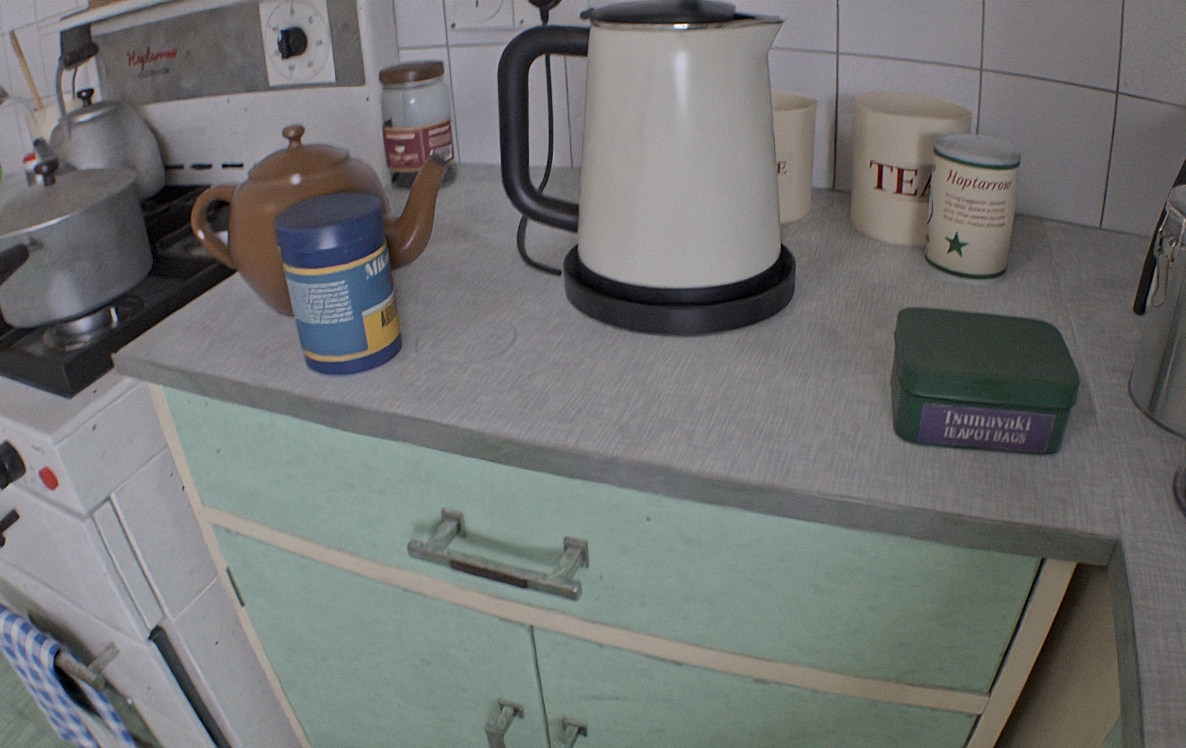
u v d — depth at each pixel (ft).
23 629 2.396
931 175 2.129
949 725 1.635
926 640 1.533
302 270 1.726
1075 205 2.479
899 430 1.519
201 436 2.112
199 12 3.118
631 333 1.958
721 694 1.839
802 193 2.522
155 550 2.290
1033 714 1.698
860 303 2.037
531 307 2.109
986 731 1.609
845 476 1.446
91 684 2.245
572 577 1.704
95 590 2.234
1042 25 2.239
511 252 2.438
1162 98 2.164
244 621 2.580
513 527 1.797
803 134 2.415
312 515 2.072
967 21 2.341
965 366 1.430
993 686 1.555
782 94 2.613
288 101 3.185
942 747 1.677
